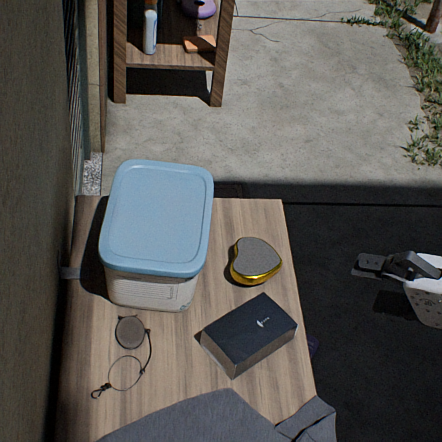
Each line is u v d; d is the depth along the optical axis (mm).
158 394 882
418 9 3164
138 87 2584
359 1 3160
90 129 2258
